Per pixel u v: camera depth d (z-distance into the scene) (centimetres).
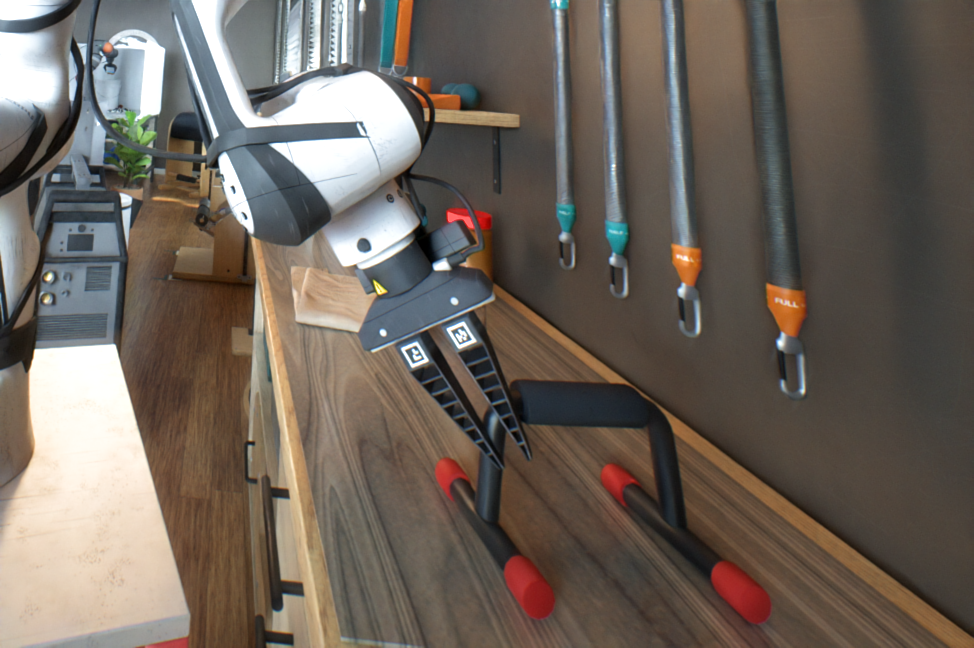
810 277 57.1
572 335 94.5
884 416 50.2
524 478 56.6
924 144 48.4
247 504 169.4
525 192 111.8
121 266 187.4
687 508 53.9
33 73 66.3
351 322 88.9
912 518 47.8
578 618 41.5
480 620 40.8
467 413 48.3
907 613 44.1
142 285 344.7
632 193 82.6
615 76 80.5
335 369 76.4
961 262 45.6
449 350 84.6
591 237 91.1
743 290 64.3
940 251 46.9
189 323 294.5
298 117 46.0
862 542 51.3
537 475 57.2
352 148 44.1
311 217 42.6
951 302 46.0
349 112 45.6
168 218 518.6
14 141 57.4
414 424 64.8
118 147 514.4
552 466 58.8
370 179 44.7
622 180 78.3
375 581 43.5
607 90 80.6
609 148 79.4
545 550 47.6
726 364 65.9
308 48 464.0
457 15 150.7
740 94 66.1
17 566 47.0
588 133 93.4
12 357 58.8
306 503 51.6
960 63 46.4
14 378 59.3
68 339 183.1
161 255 406.7
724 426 65.7
